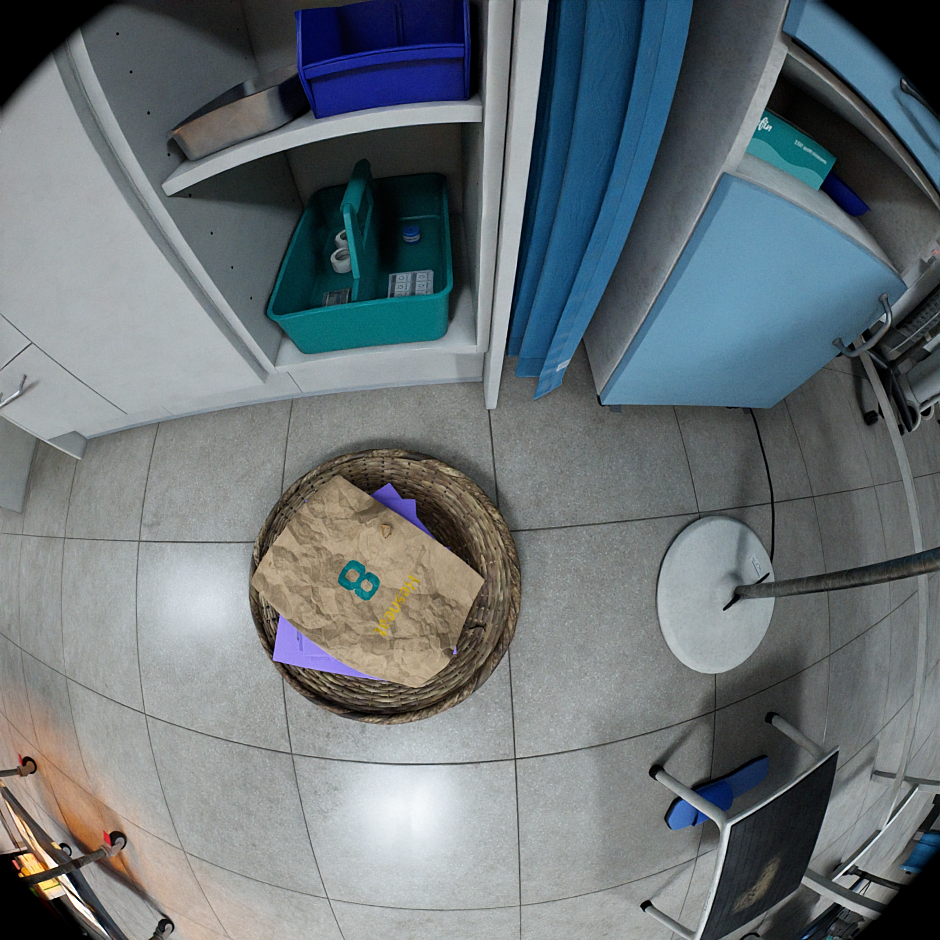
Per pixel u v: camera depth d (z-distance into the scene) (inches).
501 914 14.80
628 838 17.03
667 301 13.68
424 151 19.17
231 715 19.94
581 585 23.16
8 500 21.27
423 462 23.65
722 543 22.66
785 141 7.07
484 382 26.45
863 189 7.29
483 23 4.97
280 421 26.69
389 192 22.08
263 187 15.65
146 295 11.54
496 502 24.86
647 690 20.86
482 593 22.38
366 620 18.59
